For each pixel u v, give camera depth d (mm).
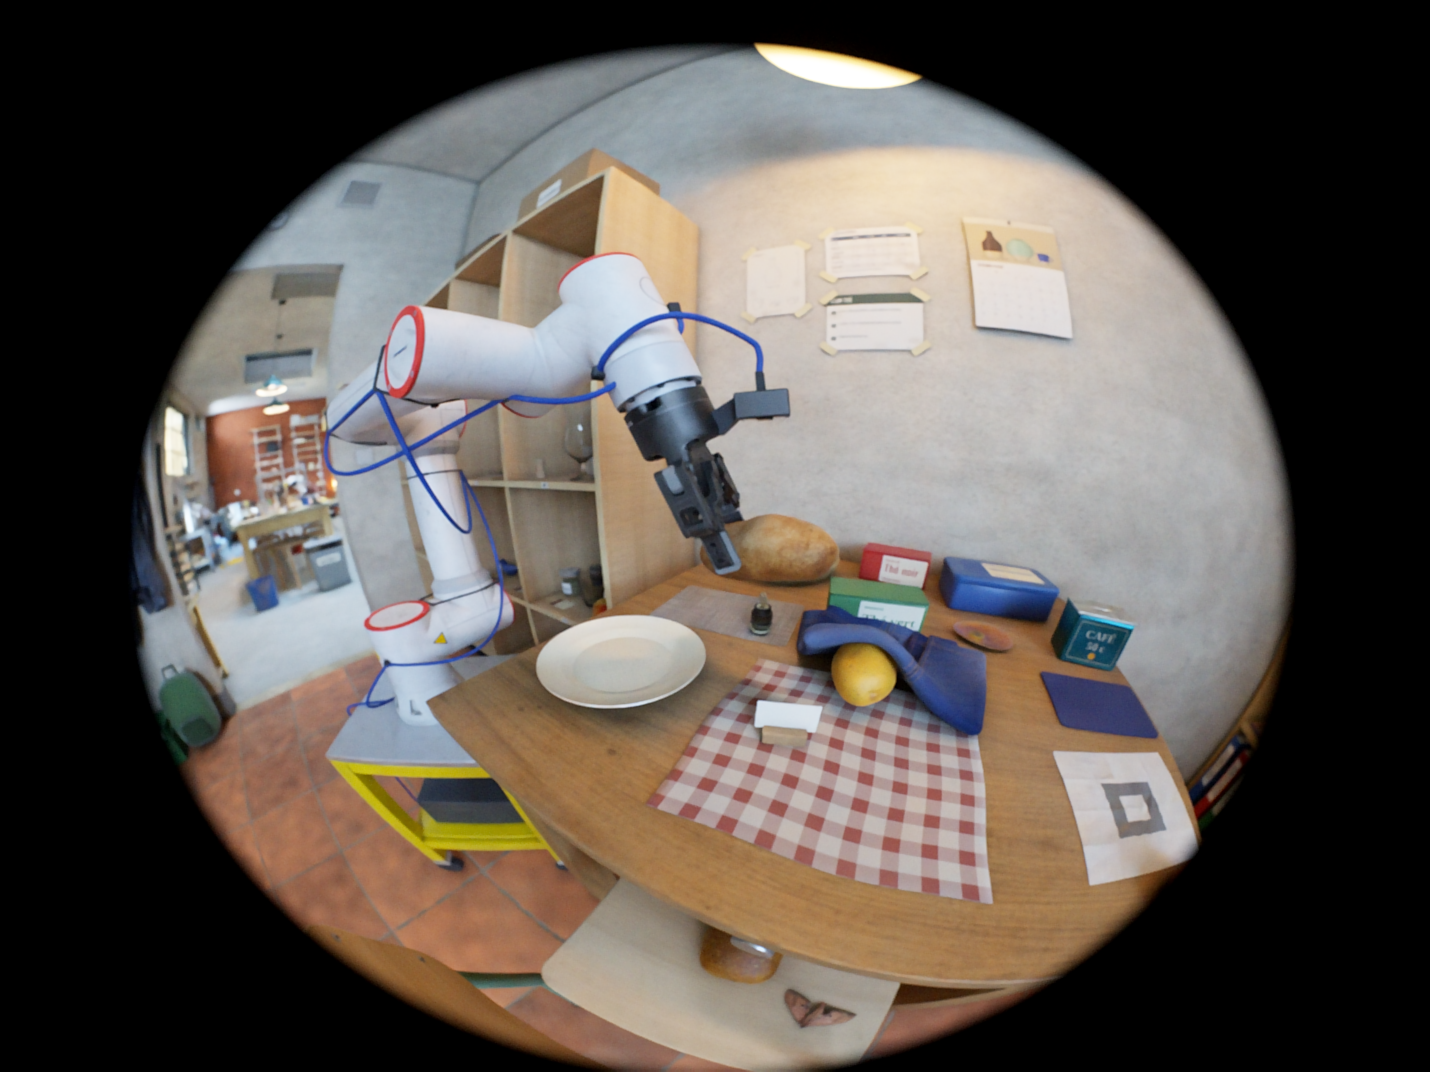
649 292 229
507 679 367
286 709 863
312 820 486
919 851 173
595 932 258
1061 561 581
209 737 453
